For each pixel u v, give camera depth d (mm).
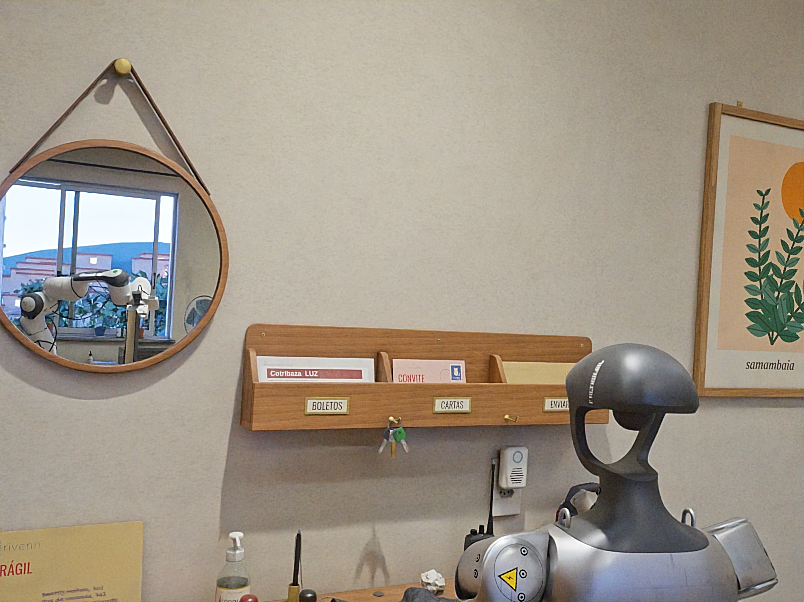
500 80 1605
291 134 1411
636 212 1775
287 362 1402
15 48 1214
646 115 1780
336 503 1470
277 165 1401
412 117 1518
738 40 1899
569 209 1692
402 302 1519
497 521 1631
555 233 1677
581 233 1708
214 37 1346
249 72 1374
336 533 1471
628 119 1757
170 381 1329
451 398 1482
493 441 1621
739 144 1893
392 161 1502
